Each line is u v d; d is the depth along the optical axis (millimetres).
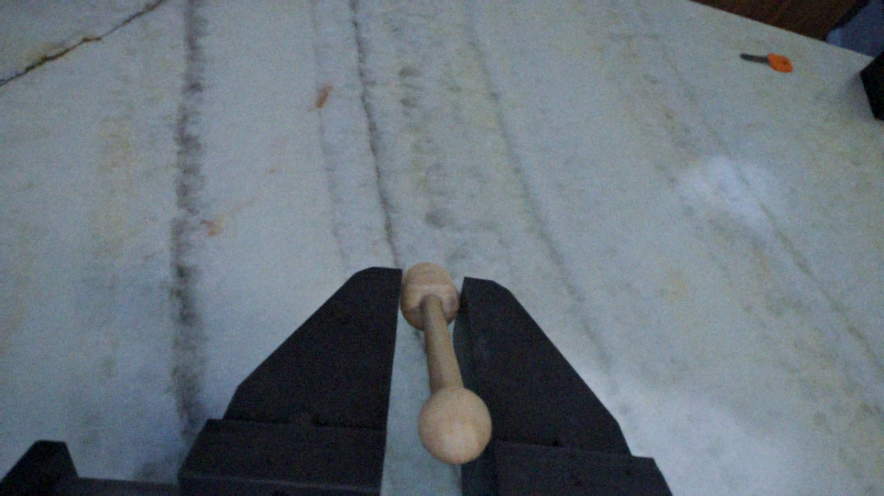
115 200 263
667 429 245
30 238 244
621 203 320
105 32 326
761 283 303
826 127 398
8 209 250
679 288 292
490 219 296
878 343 294
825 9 635
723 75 414
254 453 83
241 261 256
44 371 214
